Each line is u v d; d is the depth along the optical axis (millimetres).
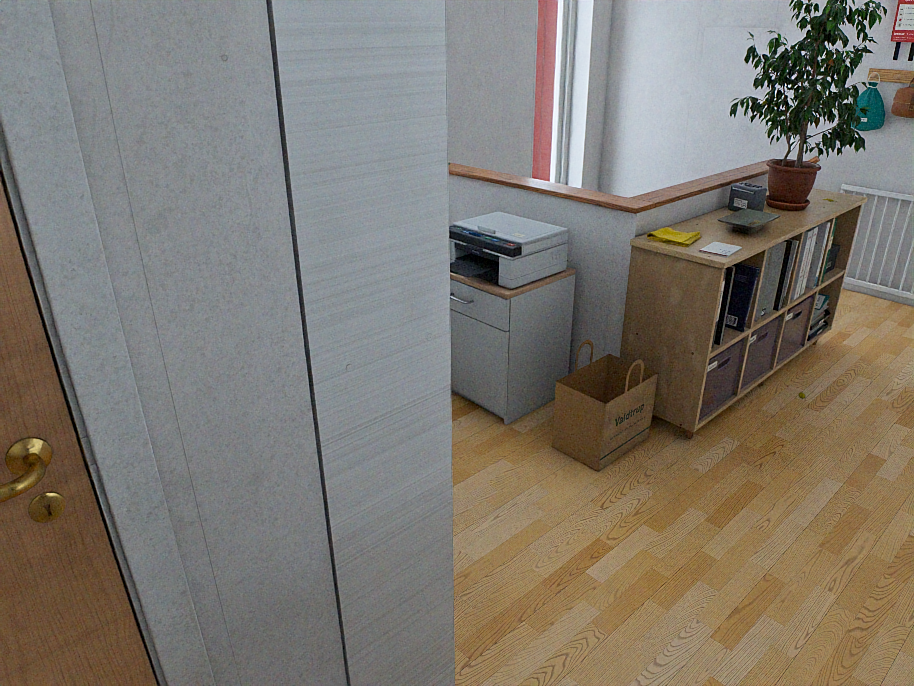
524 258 2565
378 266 1012
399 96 939
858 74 3805
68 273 711
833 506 2304
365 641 1286
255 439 966
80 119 683
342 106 883
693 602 1931
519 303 2613
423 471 1239
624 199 2631
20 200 665
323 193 906
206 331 860
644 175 5097
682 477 2475
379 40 888
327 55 844
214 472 936
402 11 897
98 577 865
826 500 2334
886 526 2201
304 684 1212
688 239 2484
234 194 826
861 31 2593
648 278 2545
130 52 694
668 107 4776
